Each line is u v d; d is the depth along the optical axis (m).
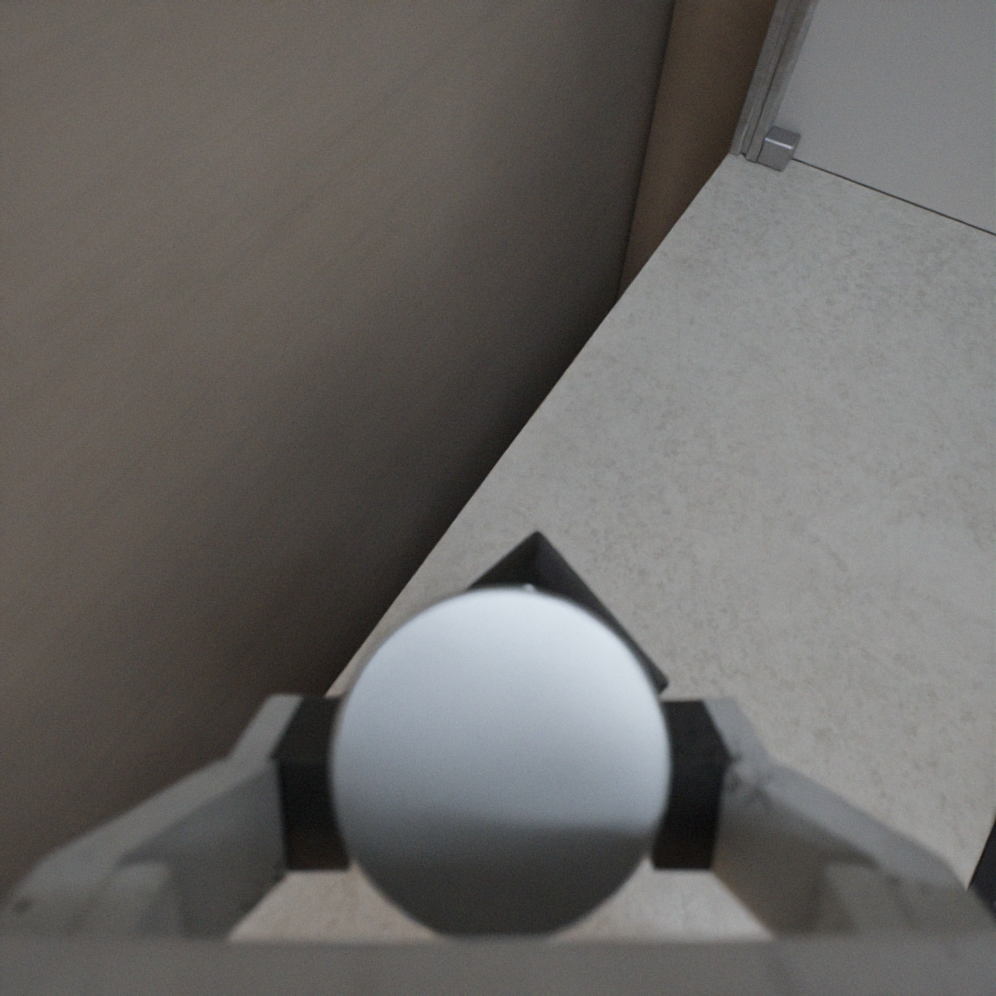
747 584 0.420
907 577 0.423
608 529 0.438
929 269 0.563
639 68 0.757
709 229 0.583
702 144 0.882
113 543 0.368
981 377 0.505
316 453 0.521
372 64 0.374
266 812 0.077
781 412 0.486
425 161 0.466
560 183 0.708
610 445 0.470
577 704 0.073
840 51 0.543
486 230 0.604
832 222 0.591
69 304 0.279
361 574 0.722
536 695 0.073
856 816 0.069
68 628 0.366
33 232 0.252
